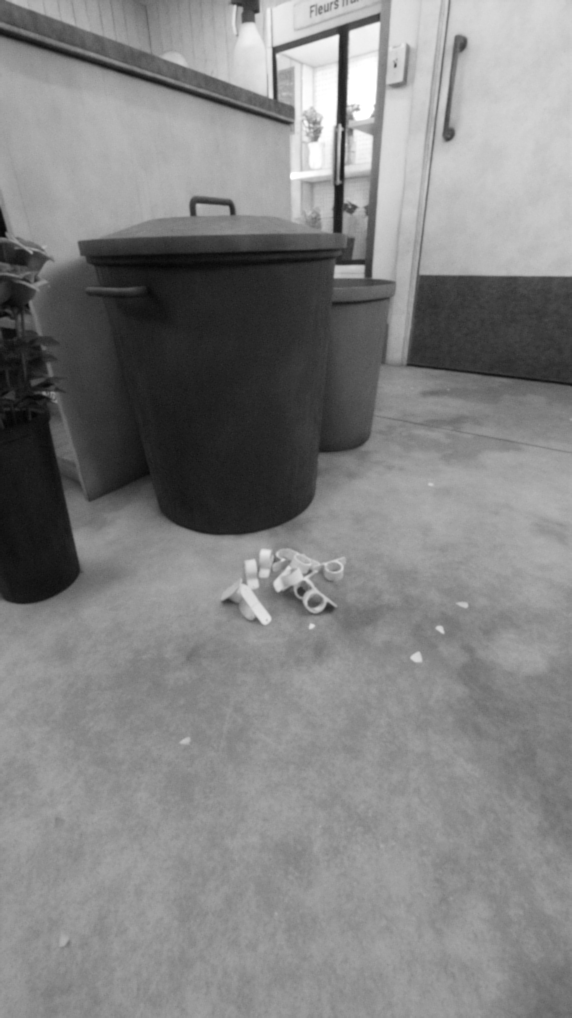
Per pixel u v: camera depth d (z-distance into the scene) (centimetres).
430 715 58.6
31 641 71.5
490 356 200.7
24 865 45.3
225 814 48.9
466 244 187.9
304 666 65.9
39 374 63.0
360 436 135.6
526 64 154.9
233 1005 36.5
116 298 75.7
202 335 73.0
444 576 82.9
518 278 182.3
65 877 44.3
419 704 60.0
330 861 44.9
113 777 52.6
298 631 71.9
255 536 95.9
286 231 70.4
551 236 170.6
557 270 173.9
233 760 54.0
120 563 88.8
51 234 86.8
